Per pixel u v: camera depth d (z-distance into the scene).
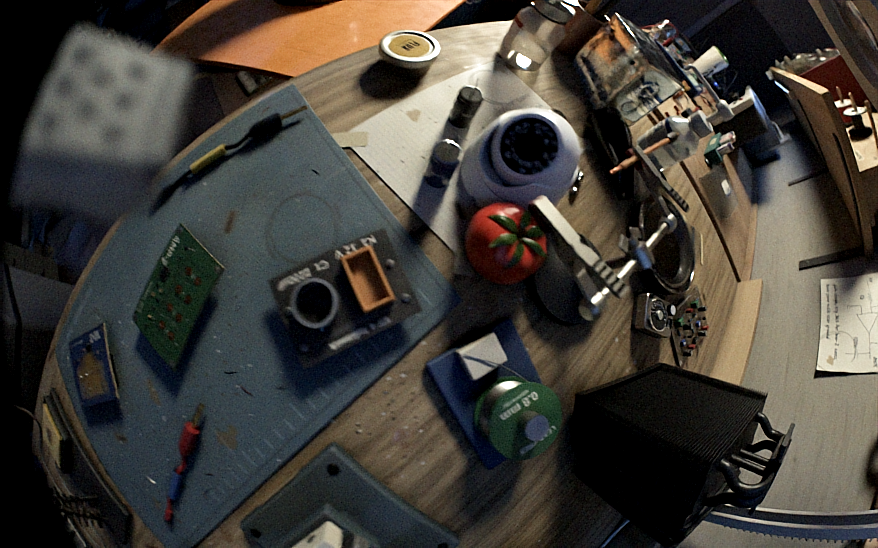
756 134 0.433
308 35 0.246
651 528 0.126
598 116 0.259
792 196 0.426
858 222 0.163
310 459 0.142
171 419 0.097
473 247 0.177
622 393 0.206
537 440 0.153
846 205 0.234
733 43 0.852
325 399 0.153
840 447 0.091
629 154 0.176
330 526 0.092
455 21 1.020
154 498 0.063
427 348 0.187
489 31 0.267
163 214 0.114
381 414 0.167
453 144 0.179
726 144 0.397
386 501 0.143
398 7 0.309
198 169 0.126
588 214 0.263
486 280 0.211
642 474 0.141
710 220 0.388
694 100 0.521
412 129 0.207
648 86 0.241
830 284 0.220
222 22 0.181
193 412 0.108
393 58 0.186
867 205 0.137
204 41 0.170
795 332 0.248
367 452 0.158
